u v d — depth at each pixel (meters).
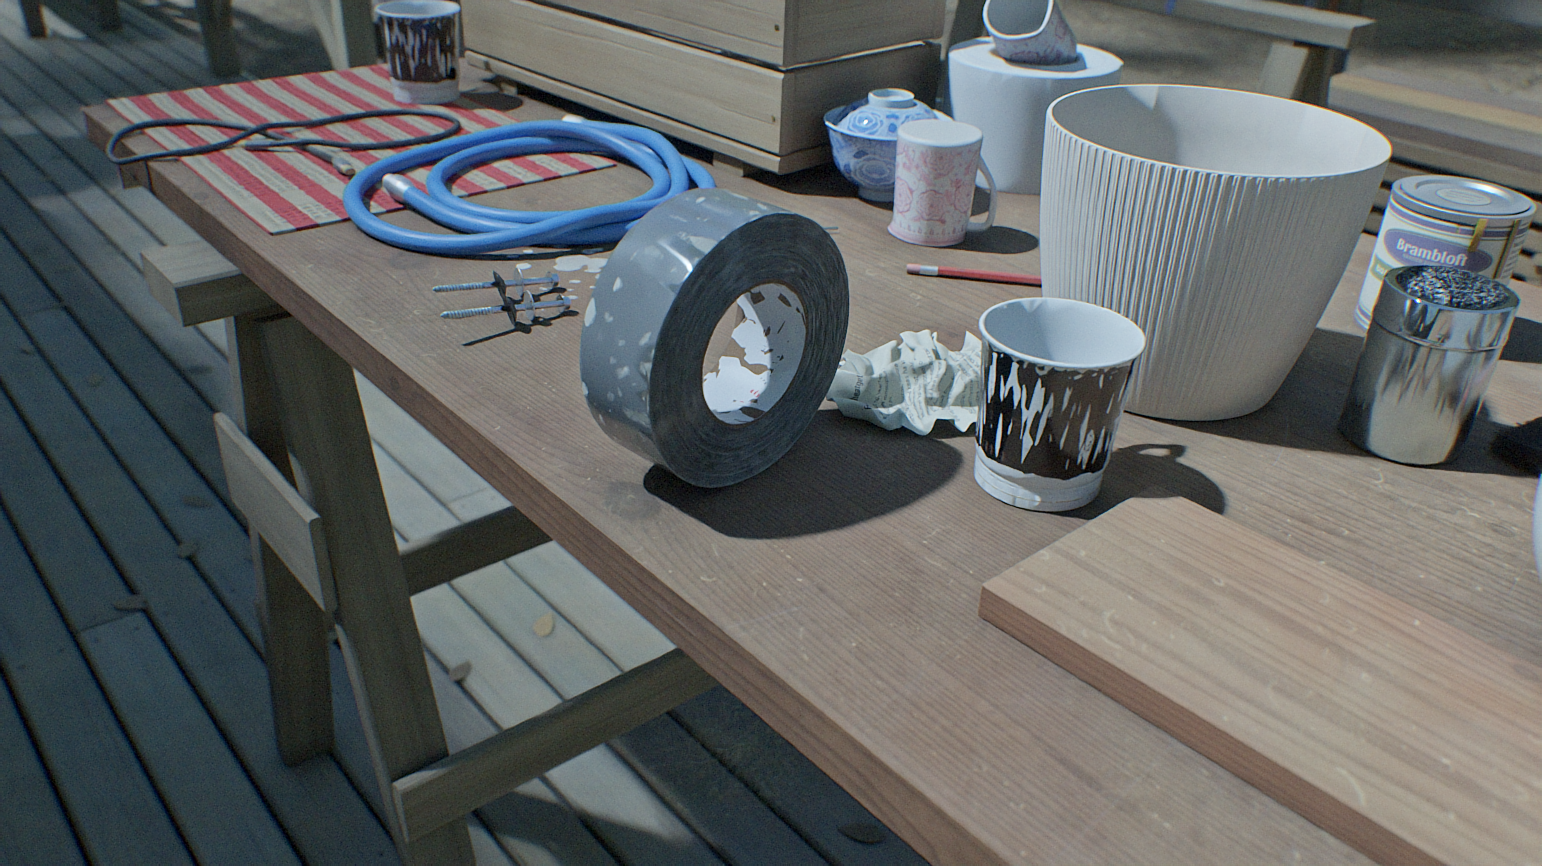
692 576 0.593
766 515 0.641
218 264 0.993
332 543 1.078
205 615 1.778
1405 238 0.822
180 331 2.581
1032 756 0.495
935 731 0.506
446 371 0.769
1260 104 0.789
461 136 1.131
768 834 1.459
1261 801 0.478
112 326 2.590
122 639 1.725
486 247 0.924
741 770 1.548
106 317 2.627
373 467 1.089
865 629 0.562
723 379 0.685
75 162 3.525
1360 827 0.453
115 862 1.394
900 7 1.100
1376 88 2.879
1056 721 0.514
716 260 0.585
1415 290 0.721
